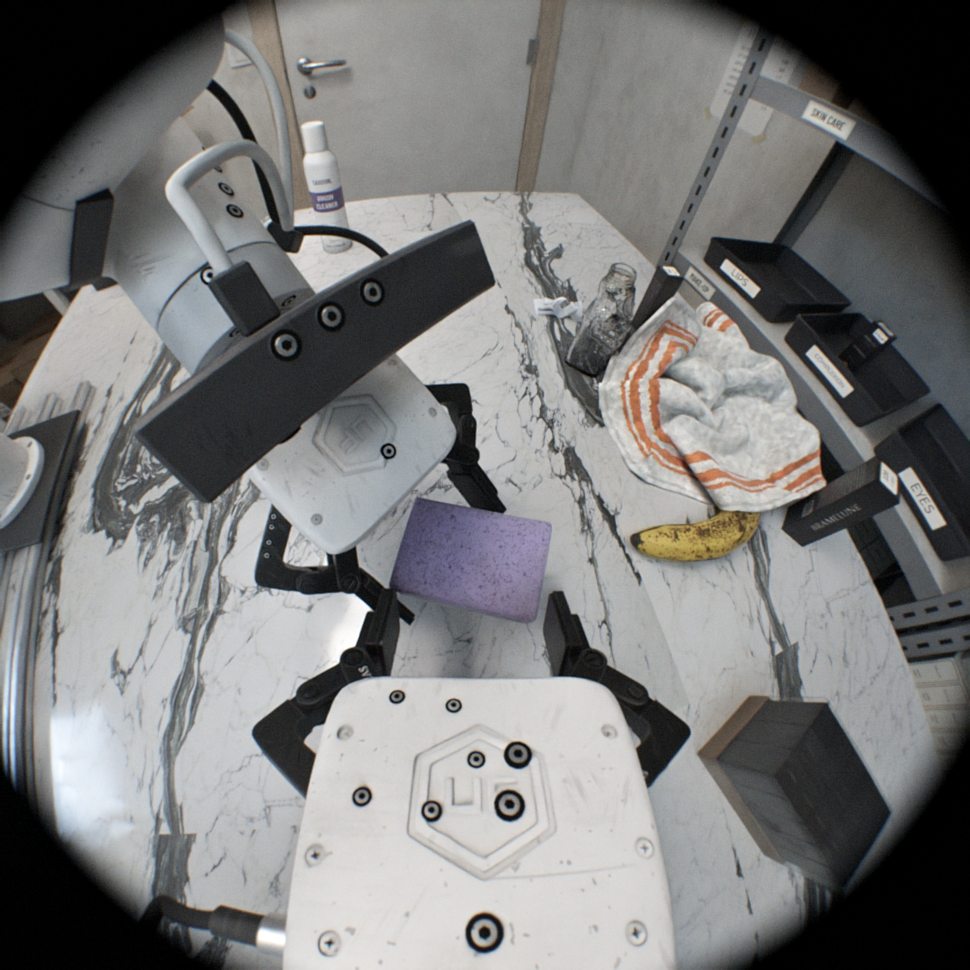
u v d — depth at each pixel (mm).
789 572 318
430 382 394
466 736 95
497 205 636
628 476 356
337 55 760
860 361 427
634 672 270
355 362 96
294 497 151
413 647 270
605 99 1003
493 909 55
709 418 348
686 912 180
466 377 401
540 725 100
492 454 356
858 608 302
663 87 781
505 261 527
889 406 482
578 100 1075
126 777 195
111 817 177
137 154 73
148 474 318
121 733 210
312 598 281
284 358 82
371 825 71
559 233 593
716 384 376
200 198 109
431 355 414
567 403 394
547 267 528
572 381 411
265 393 81
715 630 289
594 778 84
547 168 1327
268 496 151
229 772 212
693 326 393
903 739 234
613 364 390
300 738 115
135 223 99
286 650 260
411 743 93
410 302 103
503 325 449
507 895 58
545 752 91
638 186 1070
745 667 274
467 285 116
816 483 338
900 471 384
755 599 303
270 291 131
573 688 113
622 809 76
